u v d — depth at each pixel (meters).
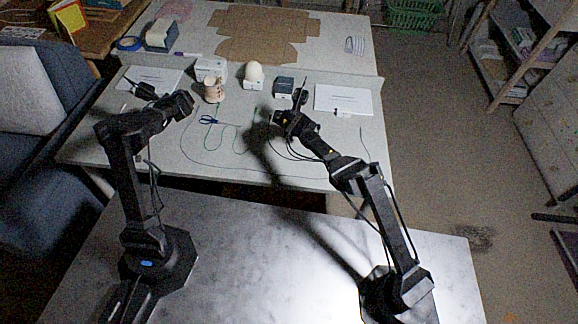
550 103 1.935
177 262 0.813
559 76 1.901
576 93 1.771
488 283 1.566
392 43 2.966
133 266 0.749
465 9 3.287
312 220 0.937
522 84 2.290
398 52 2.871
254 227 0.915
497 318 1.464
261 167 1.055
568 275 1.610
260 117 1.208
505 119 2.352
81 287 0.790
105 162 1.039
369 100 1.284
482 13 2.571
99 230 0.888
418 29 2.946
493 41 2.668
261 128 1.170
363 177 0.643
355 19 1.734
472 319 0.782
